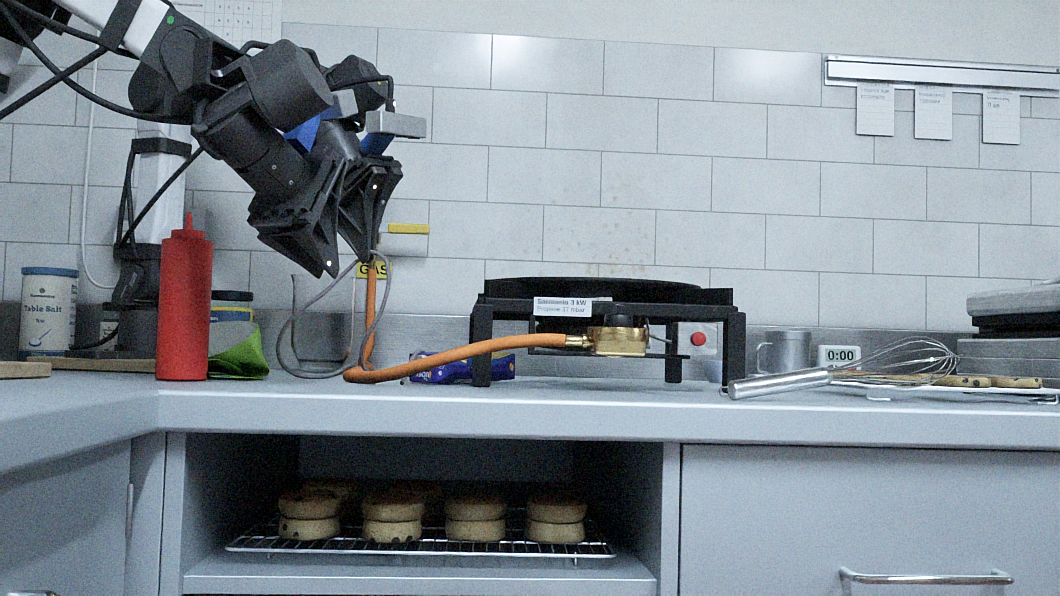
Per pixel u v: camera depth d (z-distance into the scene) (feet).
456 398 2.875
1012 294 4.387
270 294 5.118
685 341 3.574
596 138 5.320
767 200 5.387
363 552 3.052
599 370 5.202
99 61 5.107
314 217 2.926
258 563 3.073
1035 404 3.479
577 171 5.301
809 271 5.386
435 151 5.238
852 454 3.051
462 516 3.235
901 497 3.057
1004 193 5.512
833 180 5.427
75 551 2.405
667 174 5.344
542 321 4.100
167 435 2.871
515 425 2.881
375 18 5.249
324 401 2.835
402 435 2.856
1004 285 5.482
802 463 3.035
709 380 4.960
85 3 2.868
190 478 2.939
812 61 5.455
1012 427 3.017
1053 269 5.513
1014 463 3.096
